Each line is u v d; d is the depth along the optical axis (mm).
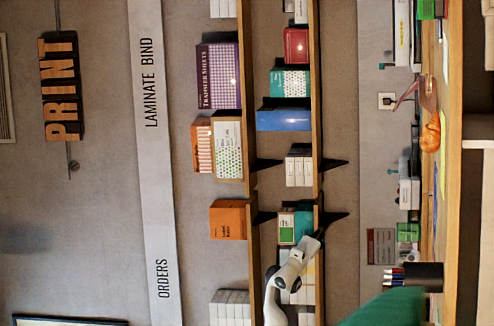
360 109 4128
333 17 4054
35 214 4609
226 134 4054
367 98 4108
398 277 1944
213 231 4212
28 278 4722
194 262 4509
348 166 4228
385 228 4258
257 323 4337
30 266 4700
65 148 4476
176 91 4287
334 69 4117
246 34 3998
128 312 4659
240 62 3937
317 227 4074
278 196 4332
